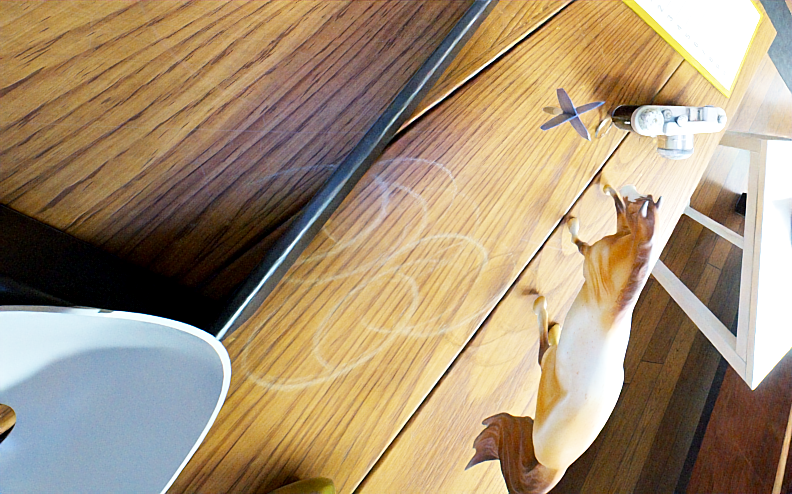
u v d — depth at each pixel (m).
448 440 0.189
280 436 0.143
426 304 0.183
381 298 0.170
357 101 0.166
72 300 0.101
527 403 0.223
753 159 0.465
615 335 0.160
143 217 0.122
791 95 2.102
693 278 1.288
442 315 0.189
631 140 0.302
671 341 1.180
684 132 0.266
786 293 0.471
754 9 0.486
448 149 0.194
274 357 0.143
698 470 0.839
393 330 0.173
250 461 0.137
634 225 0.158
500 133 0.216
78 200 0.113
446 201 0.192
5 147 0.105
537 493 0.141
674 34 0.347
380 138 0.155
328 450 0.154
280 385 0.144
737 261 1.536
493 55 0.215
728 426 0.868
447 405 0.189
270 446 0.141
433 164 0.188
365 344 0.164
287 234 0.132
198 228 0.130
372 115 0.170
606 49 0.284
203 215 0.131
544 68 0.241
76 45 0.114
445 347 0.189
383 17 0.175
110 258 0.115
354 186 0.164
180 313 0.120
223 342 0.133
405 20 0.182
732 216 1.519
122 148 0.119
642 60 0.316
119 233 0.118
